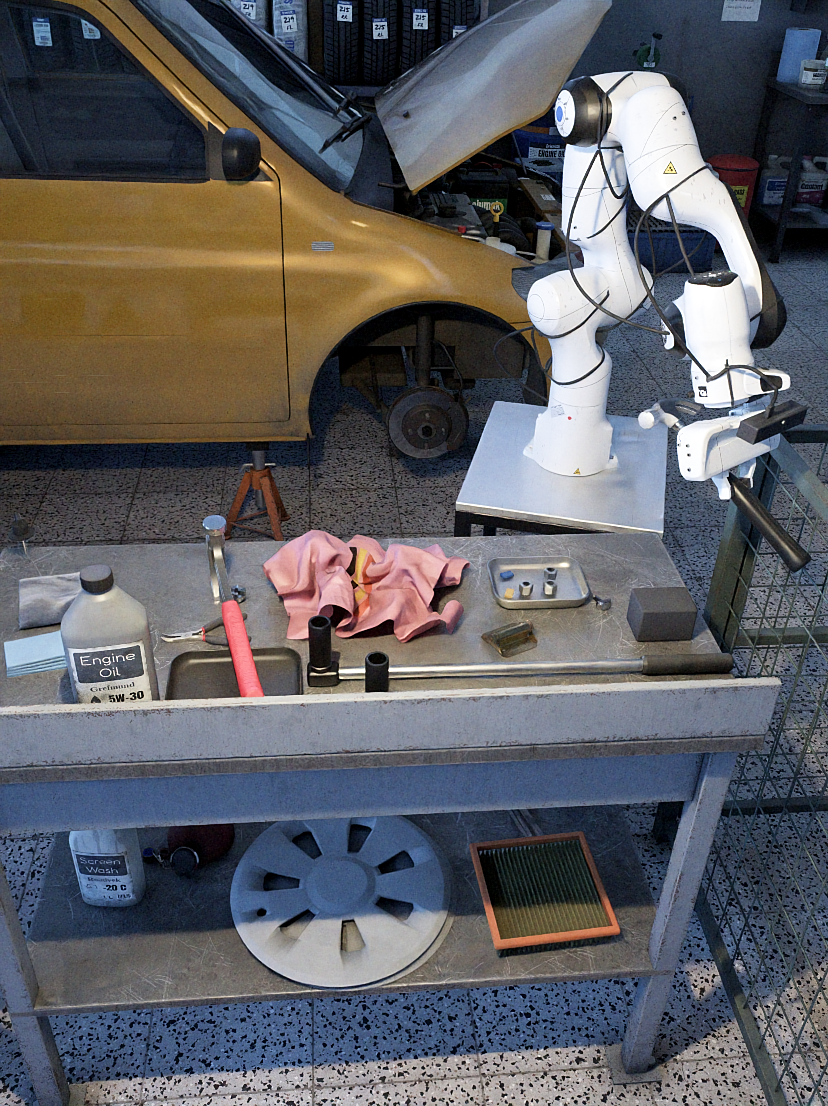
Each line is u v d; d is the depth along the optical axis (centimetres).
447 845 184.1
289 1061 182.3
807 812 235.4
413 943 164.3
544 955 165.8
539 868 176.6
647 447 206.6
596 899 172.0
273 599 154.9
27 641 142.0
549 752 131.3
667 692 127.3
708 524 340.9
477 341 319.4
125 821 136.3
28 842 221.3
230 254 263.7
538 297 176.0
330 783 135.8
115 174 252.1
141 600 153.6
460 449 380.4
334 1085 178.9
